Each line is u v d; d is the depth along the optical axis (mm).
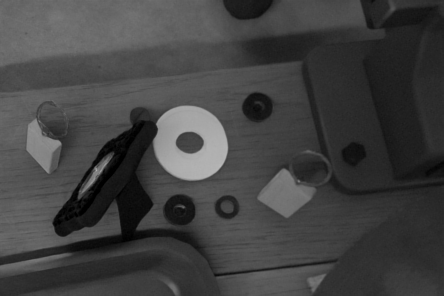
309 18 1607
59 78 1561
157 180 604
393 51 568
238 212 596
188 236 591
